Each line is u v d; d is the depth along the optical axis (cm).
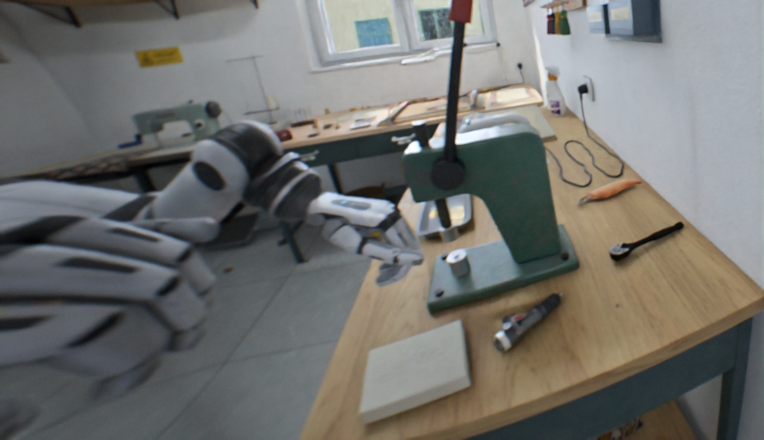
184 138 180.2
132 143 166.9
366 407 28.1
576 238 59.7
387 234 32.1
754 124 41.5
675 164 63.9
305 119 209.6
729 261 50.3
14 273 10.5
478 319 42.7
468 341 39.1
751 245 45.6
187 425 82.6
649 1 59.6
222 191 26.8
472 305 45.2
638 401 39.8
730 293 44.1
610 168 87.8
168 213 28.5
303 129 182.1
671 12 55.8
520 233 49.9
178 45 177.2
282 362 105.8
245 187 27.9
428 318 42.8
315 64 220.1
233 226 186.6
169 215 28.6
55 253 11.2
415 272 52.3
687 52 53.4
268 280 152.2
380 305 44.9
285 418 85.6
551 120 136.9
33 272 10.7
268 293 142.6
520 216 49.3
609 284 48.0
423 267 53.6
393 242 32.3
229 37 189.9
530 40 261.6
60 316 10.5
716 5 44.5
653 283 47.5
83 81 159.7
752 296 43.0
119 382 11.6
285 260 170.0
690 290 45.4
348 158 170.4
